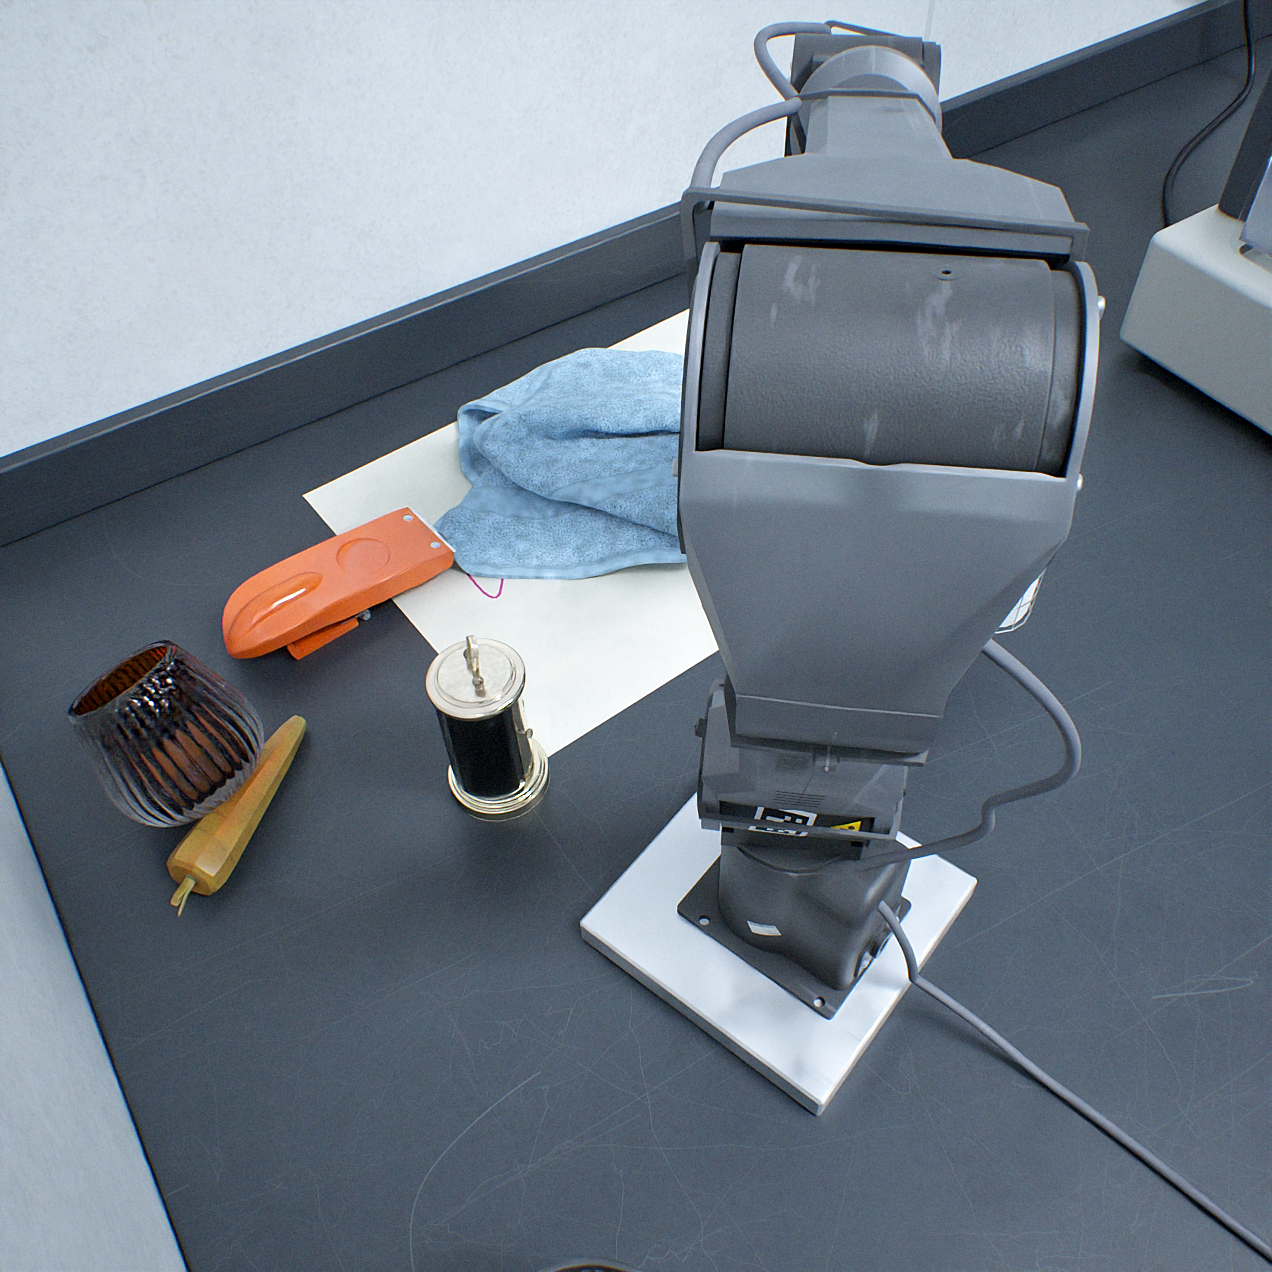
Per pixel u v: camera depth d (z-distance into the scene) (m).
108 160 0.724
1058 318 0.238
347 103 0.785
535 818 0.676
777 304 0.241
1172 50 1.211
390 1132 0.564
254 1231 0.537
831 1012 0.574
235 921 0.639
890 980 0.588
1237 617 0.758
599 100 0.891
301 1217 0.541
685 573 0.797
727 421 0.244
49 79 0.679
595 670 0.744
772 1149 0.555
